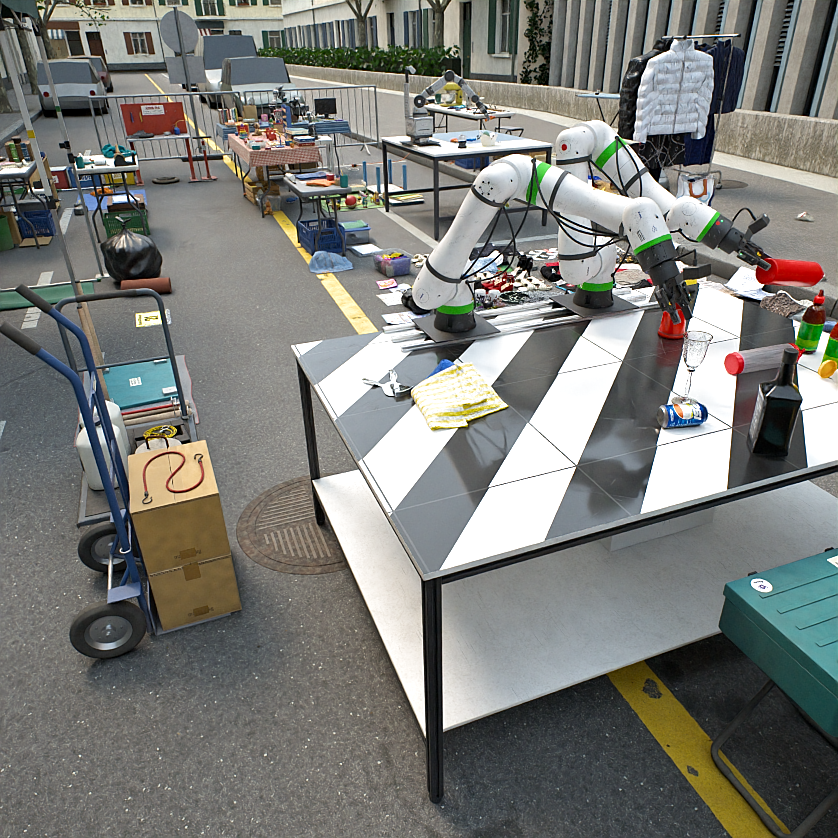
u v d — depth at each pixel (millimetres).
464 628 1966
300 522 2797
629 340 2389
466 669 1838
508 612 2017
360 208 8168
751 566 2170
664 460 1705
